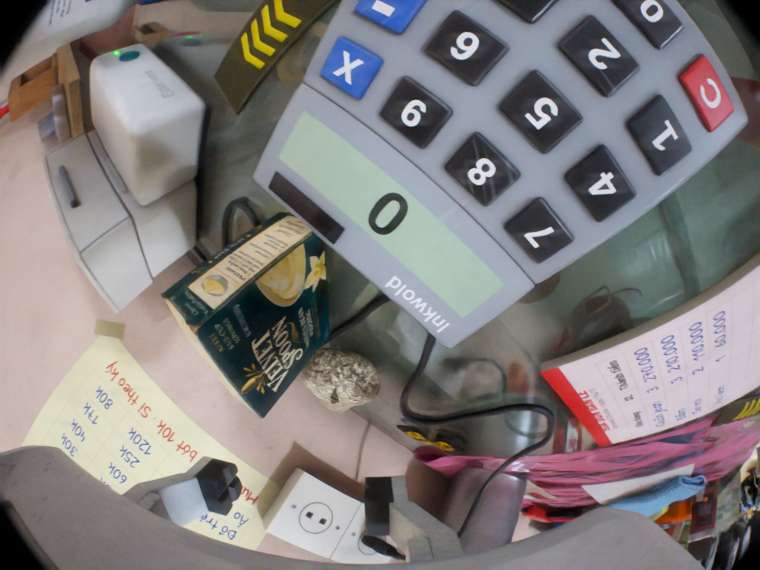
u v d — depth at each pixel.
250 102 0.327
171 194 0.150
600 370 0.112
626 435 0.131
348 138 0.090
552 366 0.128
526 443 0.538
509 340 0.641
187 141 0.123
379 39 0.062
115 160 0.108
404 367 0.425
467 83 0.063
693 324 0.068
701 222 0.529
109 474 0.124
